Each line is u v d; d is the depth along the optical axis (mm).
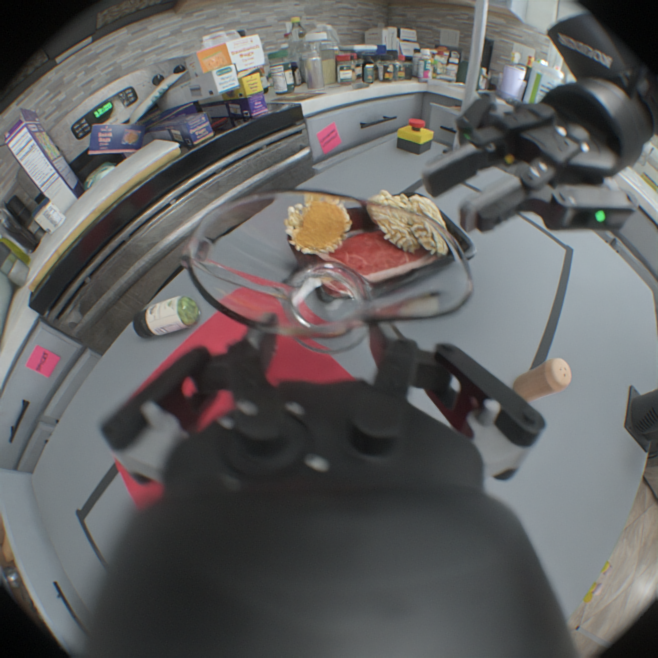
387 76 503
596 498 153
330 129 543
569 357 241
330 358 270
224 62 309
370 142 689
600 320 256
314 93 447
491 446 56
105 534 178
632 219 353
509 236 339
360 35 674
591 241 334
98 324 391
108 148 368
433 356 100
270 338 130
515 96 501
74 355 386
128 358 297
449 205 378
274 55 369
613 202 55
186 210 418
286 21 461
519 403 61
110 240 342
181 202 396
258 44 310
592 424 197
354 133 607
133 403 59
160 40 273
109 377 286
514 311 278
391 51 435
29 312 235
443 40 595
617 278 288
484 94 95
